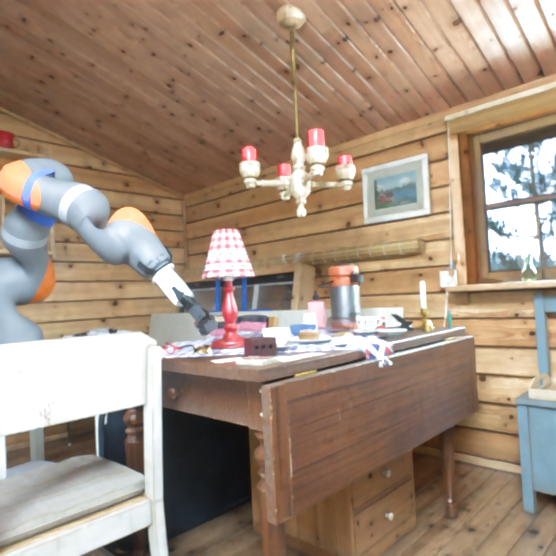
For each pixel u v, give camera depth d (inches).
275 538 43.88
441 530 68.71
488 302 91.10
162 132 121.61
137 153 135.21
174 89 102.91
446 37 78.40
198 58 92.17
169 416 71.73
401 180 103.35
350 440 48.19
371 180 108.70
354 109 100.58
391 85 91.79
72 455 112.82
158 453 46.84
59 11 85.19
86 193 52.20
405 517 68.11
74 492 45.75
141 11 82.26
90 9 83.75
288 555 64.24
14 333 61.84
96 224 52.00
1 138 114.82
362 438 49.76
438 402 63.12
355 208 112.27
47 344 40.00
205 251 153.05
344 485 47.01
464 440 94.70
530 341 85.99
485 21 73.68
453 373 67.09
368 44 81.91
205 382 50.27
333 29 79.82
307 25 79.79
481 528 68.65
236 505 79.66
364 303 110.84
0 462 53.79
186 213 160.11
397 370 55.83
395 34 78.86
